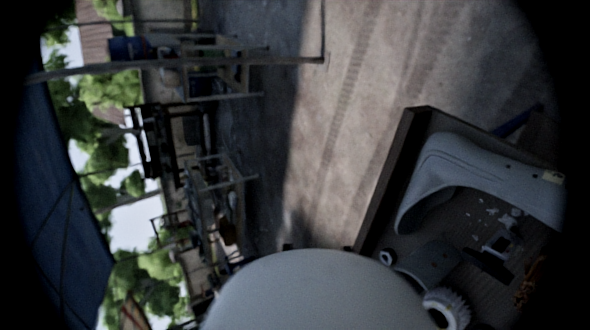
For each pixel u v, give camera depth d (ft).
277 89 7.521
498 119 2.903
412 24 3.603
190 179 9.675
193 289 28.190
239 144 11.577
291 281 0.219
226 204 11.421
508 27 2.528
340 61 5.082
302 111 6.634
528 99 2.548
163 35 7.451
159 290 65.534
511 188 0.803
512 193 0.799
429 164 1.095
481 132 1.022
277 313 0.183
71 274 12.025
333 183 6.133
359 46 4.580
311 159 6.740
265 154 9.283
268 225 10.535
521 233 0.937
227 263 12.726
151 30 10.922
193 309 15.399
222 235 12.862
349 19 4.623
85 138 47.442
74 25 10.040
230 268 12.540
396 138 1.232
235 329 0.177
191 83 12.918
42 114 10.439
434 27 3.331
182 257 24.592
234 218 11.466
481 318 1.135
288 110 7.232
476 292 1.150
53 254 10.742
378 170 4.836
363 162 5.133
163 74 6.476
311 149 6.642
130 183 63.994
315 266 0.238
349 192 5.696
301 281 0.217
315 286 0.209
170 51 7.569
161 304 62.787
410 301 0.215
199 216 9.689
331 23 5.047
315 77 5.878
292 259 0.256
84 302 13.197
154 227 18.064
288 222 8.792
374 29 4.209
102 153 51.570
